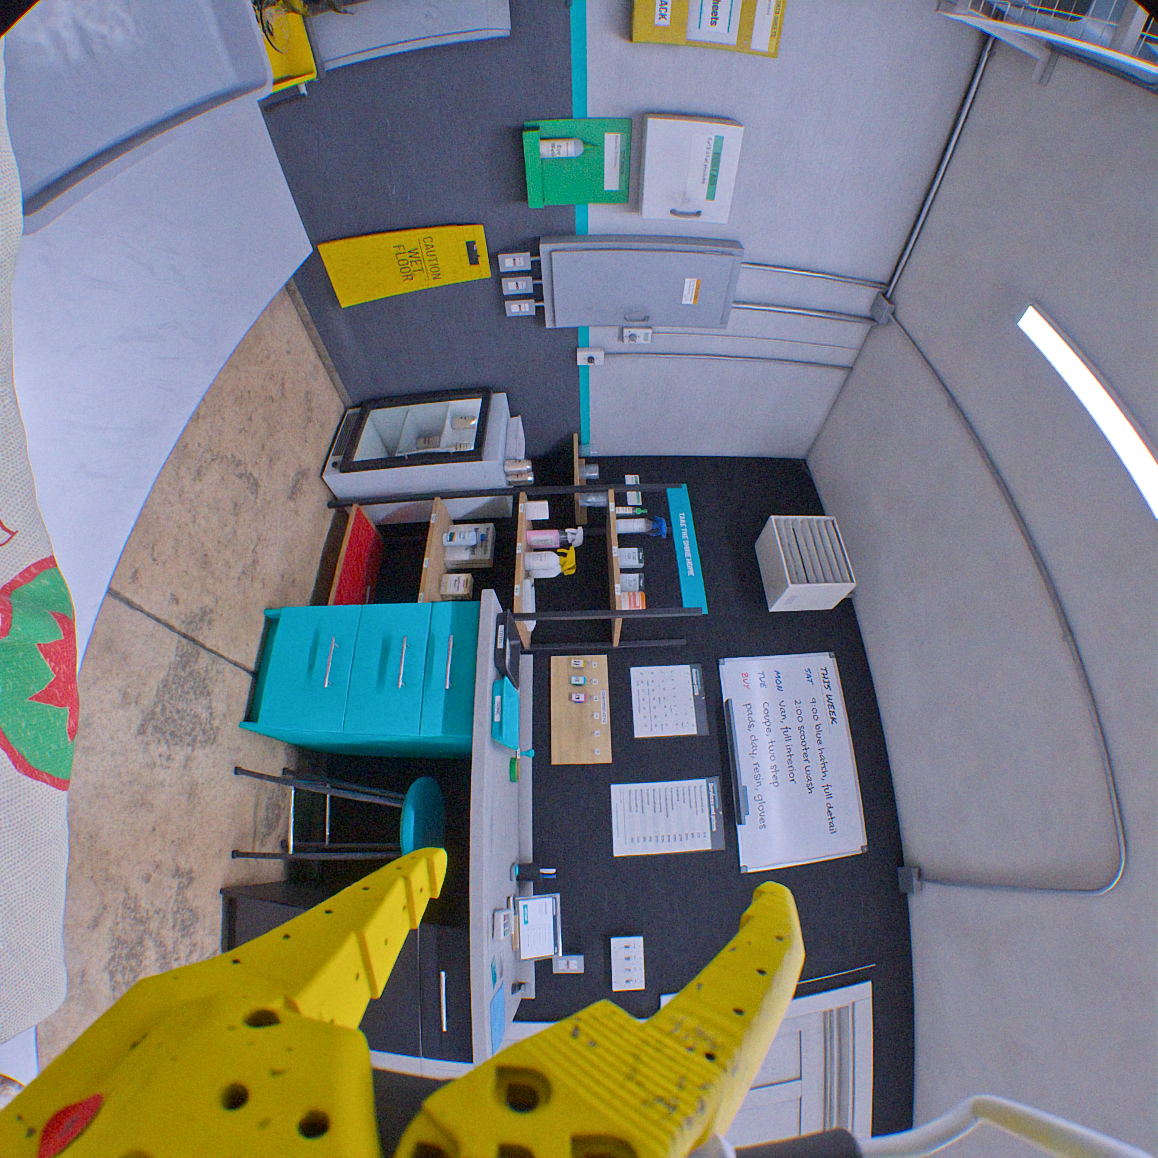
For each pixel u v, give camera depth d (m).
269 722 1.294
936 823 1.404
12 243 0.083
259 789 1.363
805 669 1.951
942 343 1.284
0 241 0.078
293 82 0.487
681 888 1.580
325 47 0.519
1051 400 0.886
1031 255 0.810
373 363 1.860
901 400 1.583
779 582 1.905
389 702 1.332
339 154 1.041
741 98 0.948
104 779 0.752
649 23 0.726
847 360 1.877
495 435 1.928
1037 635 1.017
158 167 0.168
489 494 1.963
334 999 0.052
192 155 0.191
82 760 0.699
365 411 1.986
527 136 1.024
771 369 1.964
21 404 0.128
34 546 0.138
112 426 0.191
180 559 1.079
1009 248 0.877
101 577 0.192
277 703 1.323
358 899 0.072
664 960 1.456
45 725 0.133
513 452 2.027
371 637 1.426
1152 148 0.347
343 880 1.574
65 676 0.142
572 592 2.143
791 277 1.531
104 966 0.594
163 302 0.211
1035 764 0.988
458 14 0.513
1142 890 0.561
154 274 0.197
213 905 1.019
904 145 0.982
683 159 1.081
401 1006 0.944
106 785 0.755
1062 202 0.645
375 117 0.956
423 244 1.348
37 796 0.124
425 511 2.142
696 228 1.381
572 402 2.162
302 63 0.506
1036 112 0.580
